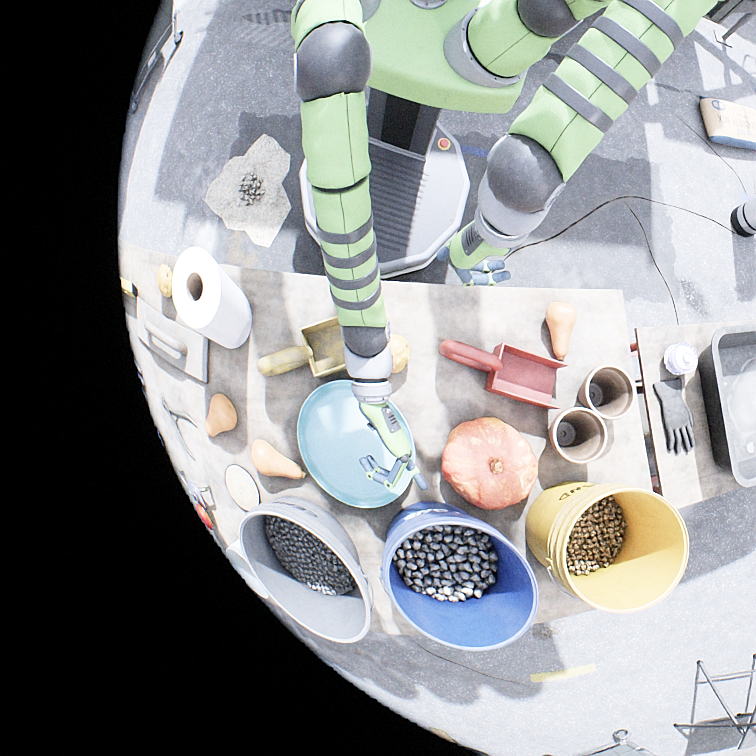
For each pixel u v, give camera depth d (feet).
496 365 2.564
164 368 1.117
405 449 1.774
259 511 1.014
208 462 1.167
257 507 1.086
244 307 1.728
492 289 3.045
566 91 1.306
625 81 1.339
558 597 2.376
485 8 2.355
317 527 1.306
